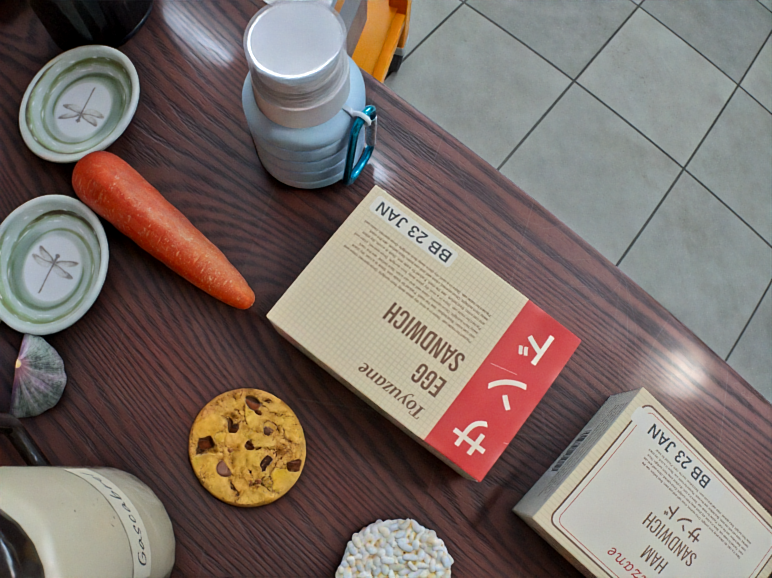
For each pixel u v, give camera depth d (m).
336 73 0.354
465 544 0.406
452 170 0.462
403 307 0.383
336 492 0.411
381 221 0.394
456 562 0.404
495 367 0.377
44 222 0.430
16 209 0.419
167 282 0.436
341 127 0.386
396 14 1.169
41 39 0.476
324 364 0.387
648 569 0.354
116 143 0.457
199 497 0.405
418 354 0.377
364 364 0.375
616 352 0.438
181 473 0.408
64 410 0.413
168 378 0.422
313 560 0.400
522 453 0.421
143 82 0.469
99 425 0.412
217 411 0.408
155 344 0.426
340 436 0.419
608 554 0.355
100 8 0.423
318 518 0.406
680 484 0.366
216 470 0.398
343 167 0.437
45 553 0.246
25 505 0.254
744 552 0.357
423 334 0.380
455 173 0.462
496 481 0.416
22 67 0.470
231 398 0.412
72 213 0.428
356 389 0.382
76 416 0.412
